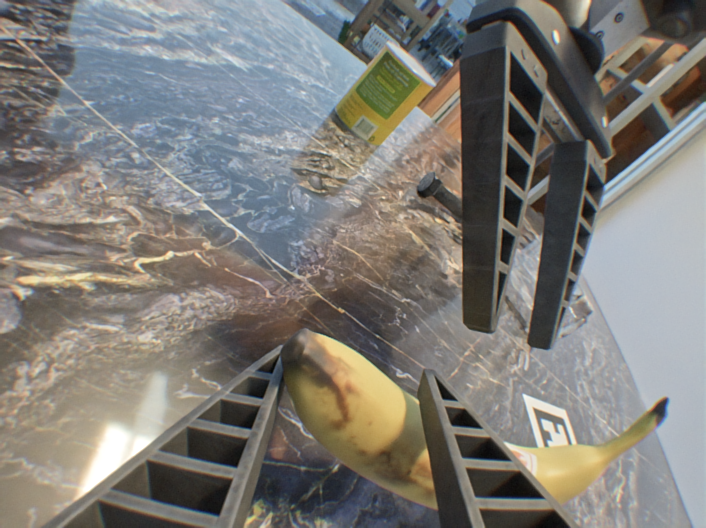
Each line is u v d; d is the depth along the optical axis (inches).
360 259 12.40
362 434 5.04
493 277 5.47
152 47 12.07
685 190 29.04
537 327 7.38
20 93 7.50
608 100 27.85
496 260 5.44
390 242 14.32
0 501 3.80
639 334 27.34
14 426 4.39
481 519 3.25
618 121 46.27
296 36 22.60
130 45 11.33
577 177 7.62
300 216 11.74
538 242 29.93
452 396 5.38
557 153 8.09
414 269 14.25
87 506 2.57
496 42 5.34
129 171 8.47
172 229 8.36
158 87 11.00
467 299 5.81
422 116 29.99
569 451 7.09
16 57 7.94
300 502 6.47
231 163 11.12
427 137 26.92
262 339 8.19
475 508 3.38
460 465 3.96
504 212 6.00
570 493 6.71
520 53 5.49
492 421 11.65
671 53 53.80
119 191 7.97
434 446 4.72
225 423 4.48
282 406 7.51
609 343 27.02
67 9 10.27
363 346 10.07
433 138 27.85
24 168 6.67
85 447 4.88
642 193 32.78
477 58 5.56
